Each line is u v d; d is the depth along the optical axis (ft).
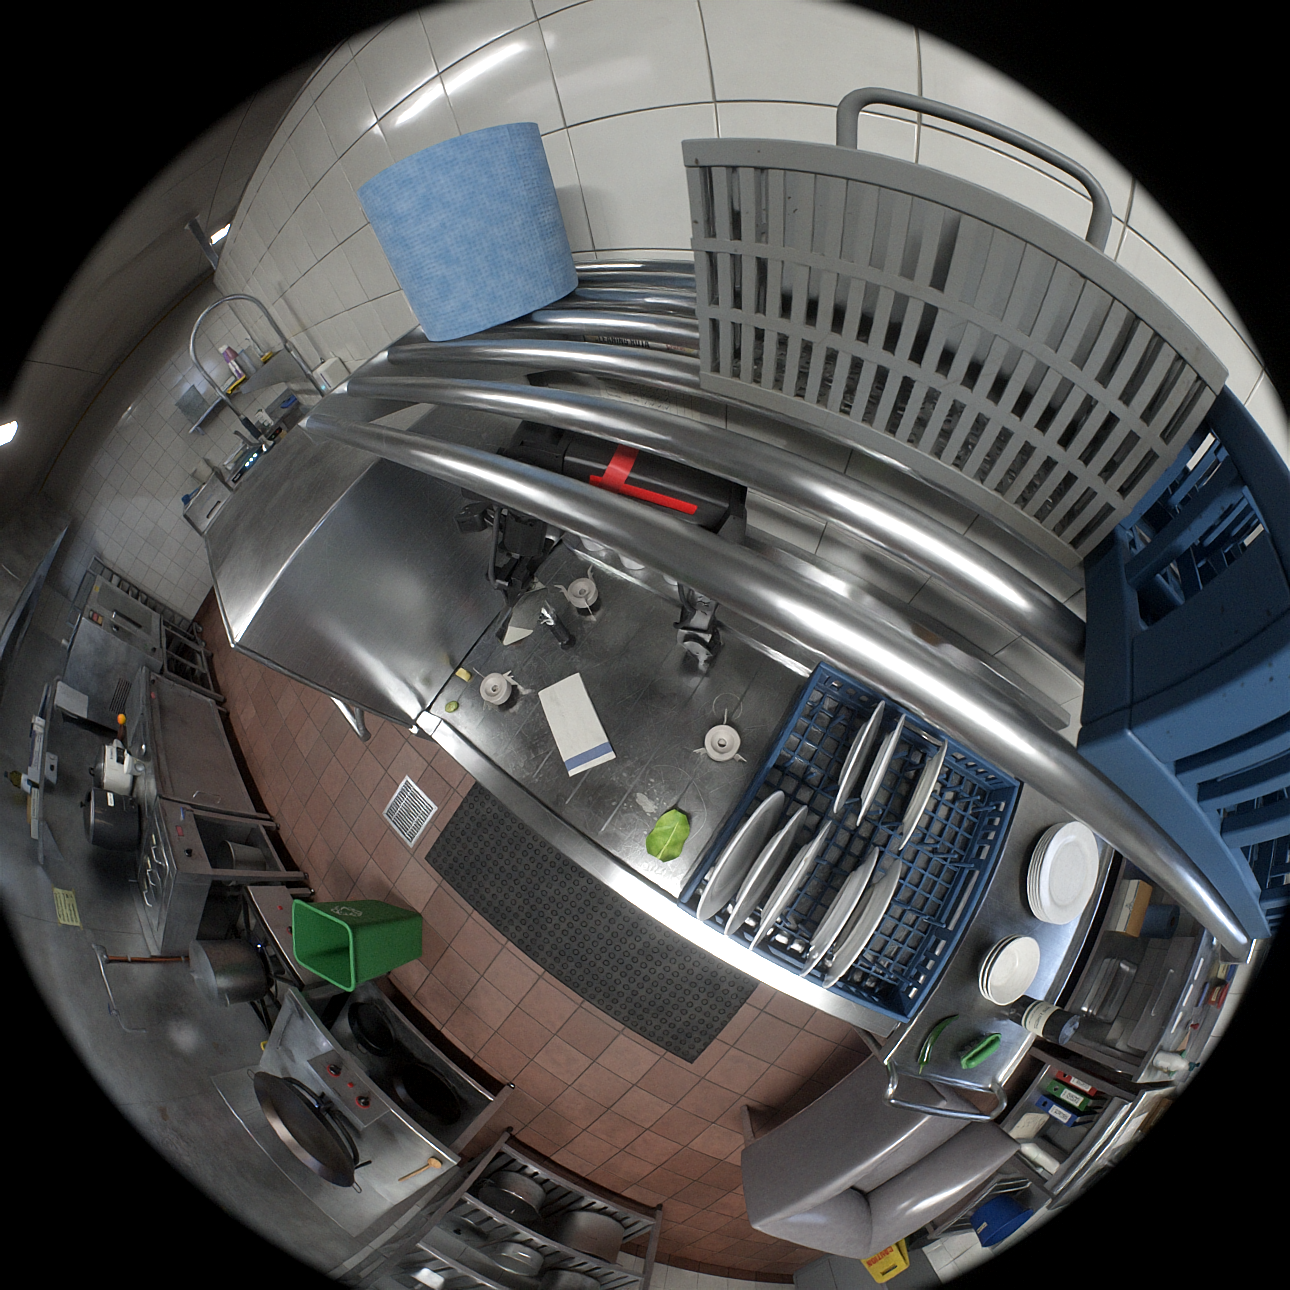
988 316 0.231
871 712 2.303
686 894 1.866
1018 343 0.229
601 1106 3.376
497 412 0.768
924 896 1.880
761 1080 3.330
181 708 5.060
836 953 1.492
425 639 2.502
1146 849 0.224
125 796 2.687
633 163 0.736
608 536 0.534
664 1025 3.863
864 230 0.237
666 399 1.893
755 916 2.034
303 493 1.636
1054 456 0.299
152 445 4.618
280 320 2.760
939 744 2.179
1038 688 1.731
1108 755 0.257
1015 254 0.226
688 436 0.578
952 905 1.741
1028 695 1.727
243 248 1.354
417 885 4.951
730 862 1.750
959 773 2.108
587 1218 1.854
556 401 0.668
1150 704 0.191
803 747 2.383
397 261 0.672
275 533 1.547
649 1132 3.111
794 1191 1.278
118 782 2.793
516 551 1.652
